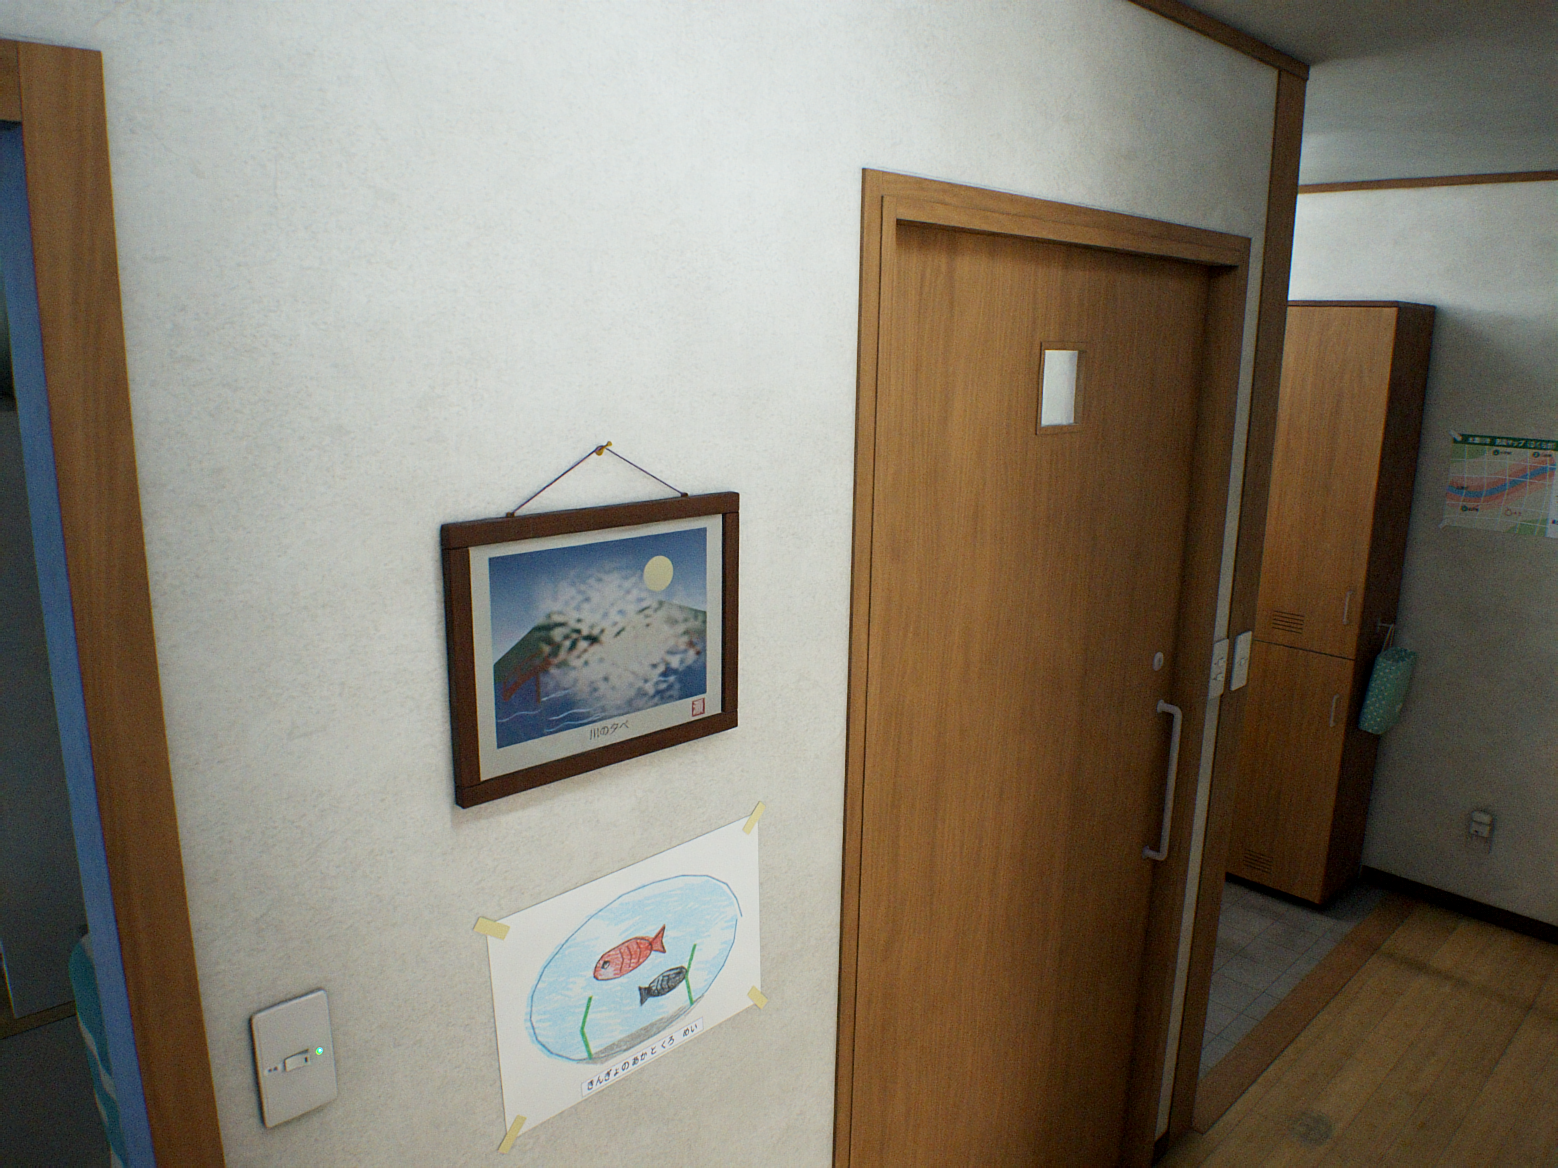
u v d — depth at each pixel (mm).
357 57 964
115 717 908
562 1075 1326
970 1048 2078
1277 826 3972
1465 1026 3243
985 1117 2166
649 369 1244
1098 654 2156
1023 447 1861
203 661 961
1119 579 2165
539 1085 1303
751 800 1476
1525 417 3565
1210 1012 3334
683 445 1296
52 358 833
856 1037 1715
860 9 1372
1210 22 1950
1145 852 2450
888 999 1861
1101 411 2015
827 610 1517
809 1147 1698
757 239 1320
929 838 1862
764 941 1542
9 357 1910
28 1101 1742
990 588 1862
